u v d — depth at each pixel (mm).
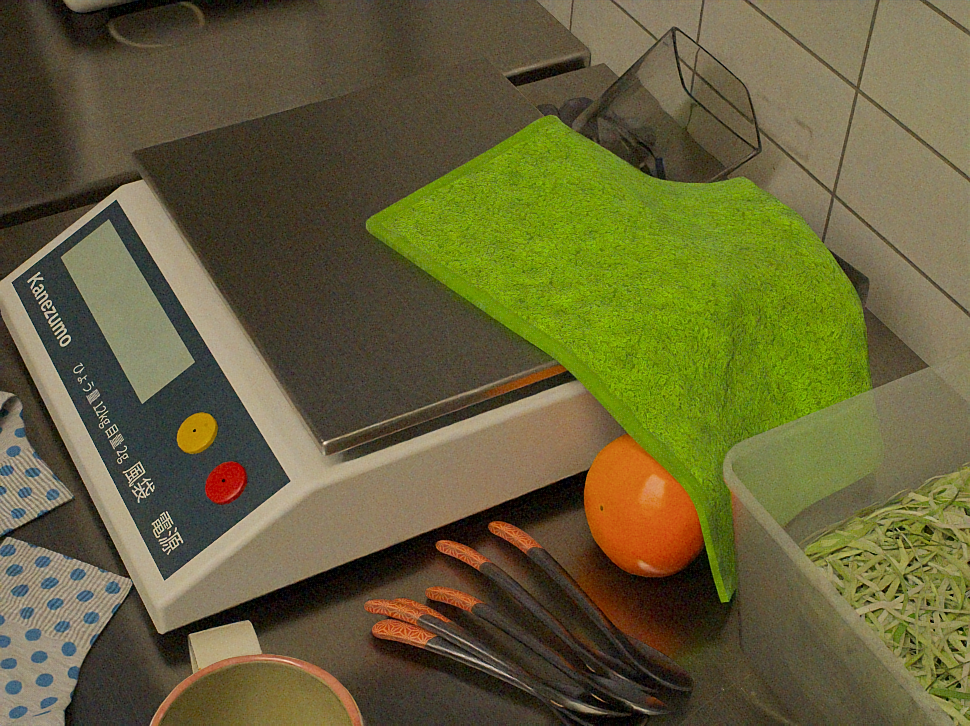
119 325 847
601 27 1153
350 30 1181
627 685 743
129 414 811
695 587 808
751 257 849
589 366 776
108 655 763
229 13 1192
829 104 947
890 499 770
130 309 849
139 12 1188
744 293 828
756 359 833
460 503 807
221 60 1145
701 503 764
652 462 771
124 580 794
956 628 704
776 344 841
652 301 807
